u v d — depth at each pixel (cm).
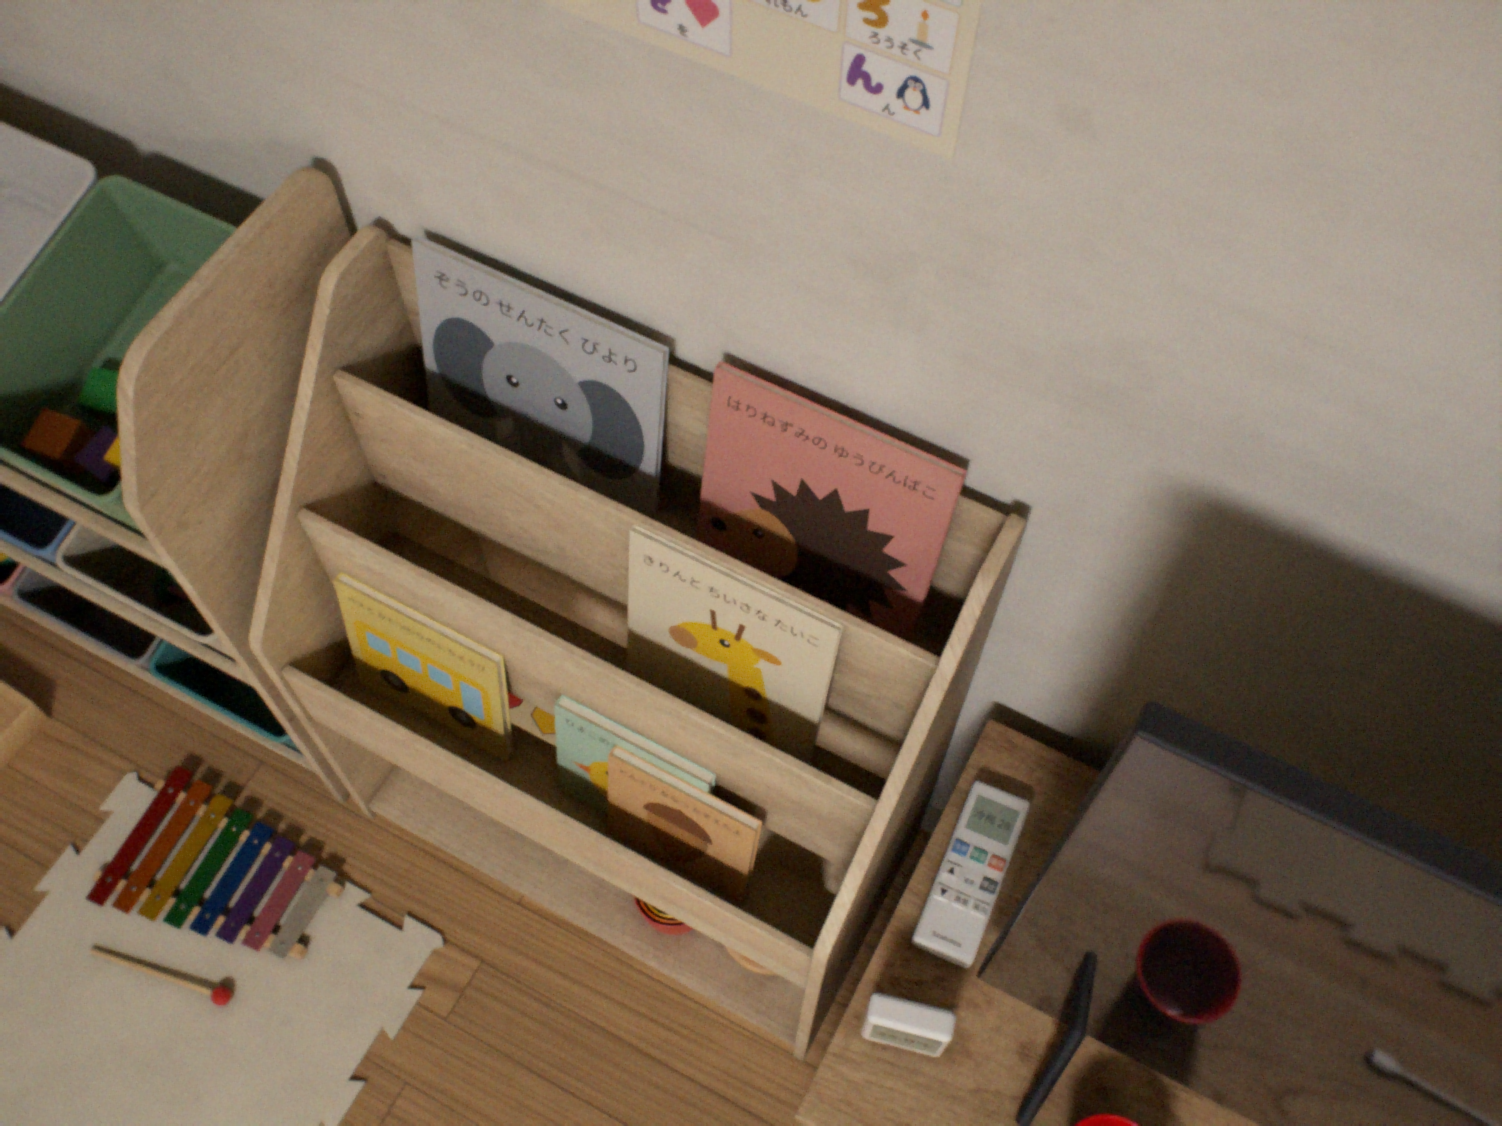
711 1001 160.2
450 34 96.4
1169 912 85.2
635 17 86.3
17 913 163.9
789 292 100.9
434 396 128.8
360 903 164.8
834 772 130.9
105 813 169.9
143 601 148.2
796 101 85.6
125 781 171.1
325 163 117.5
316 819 169.9
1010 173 81.9
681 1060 157.1
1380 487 87.6
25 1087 153.9
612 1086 155.6
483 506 126.4
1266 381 85.2
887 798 109.8
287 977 160.0
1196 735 69.5
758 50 83.6
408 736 130.9
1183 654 113.6
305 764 164.5
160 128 126.4
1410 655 99.5
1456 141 66.8
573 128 98.0
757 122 88.7
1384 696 104.8
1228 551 100.1
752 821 123.1
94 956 160.8
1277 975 84.8
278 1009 158.3
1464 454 82.1
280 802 170.9
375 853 168.0
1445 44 63.3
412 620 128.5
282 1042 156.6
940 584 118.2
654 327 113.1
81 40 120.8
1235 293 80.9
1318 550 95.3
